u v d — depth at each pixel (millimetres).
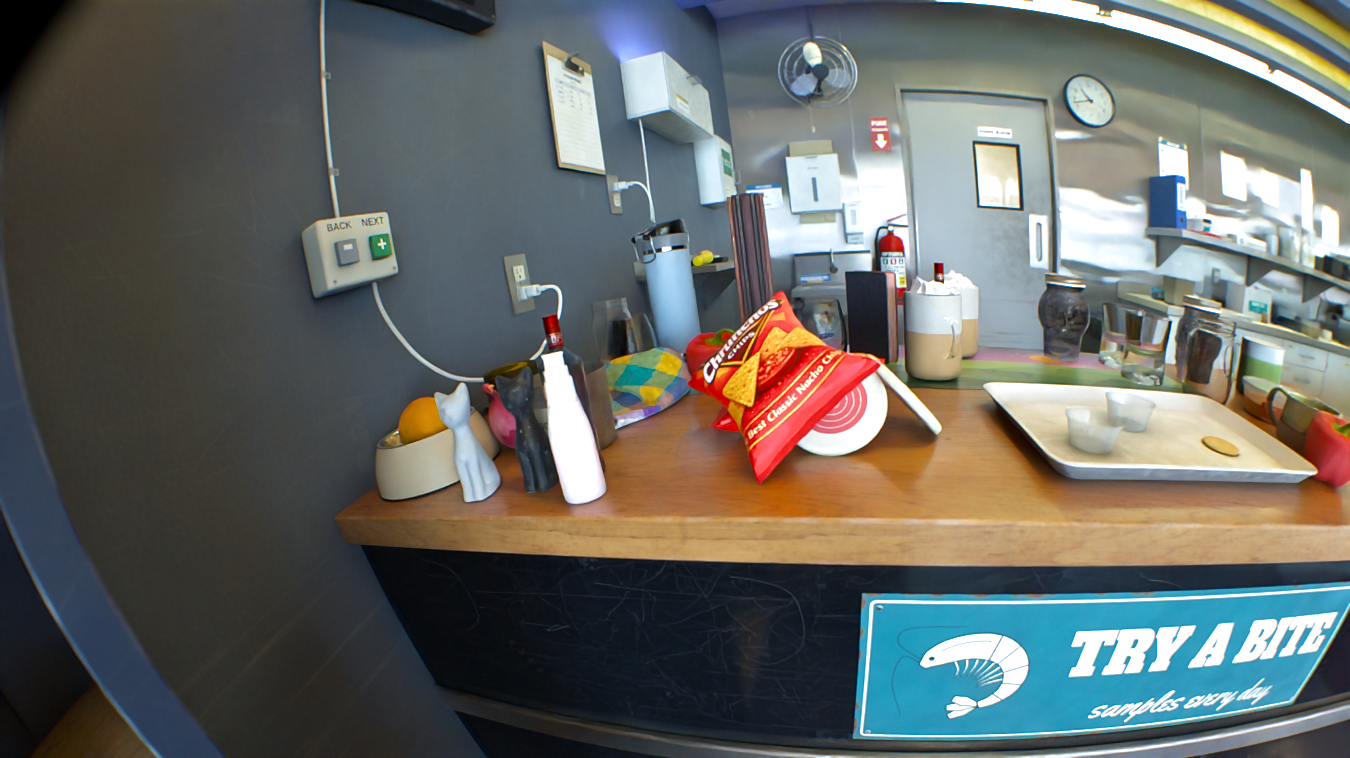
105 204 137
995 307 2551
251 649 372
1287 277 1703
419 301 605
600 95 999
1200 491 320
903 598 398
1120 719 420
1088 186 1978
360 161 437
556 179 893
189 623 299
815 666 459
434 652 611
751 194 605
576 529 409
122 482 226
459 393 424
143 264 205
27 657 109
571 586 473
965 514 338
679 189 1613
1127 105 1618
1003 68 1753
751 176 2437
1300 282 1668
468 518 433
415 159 529
